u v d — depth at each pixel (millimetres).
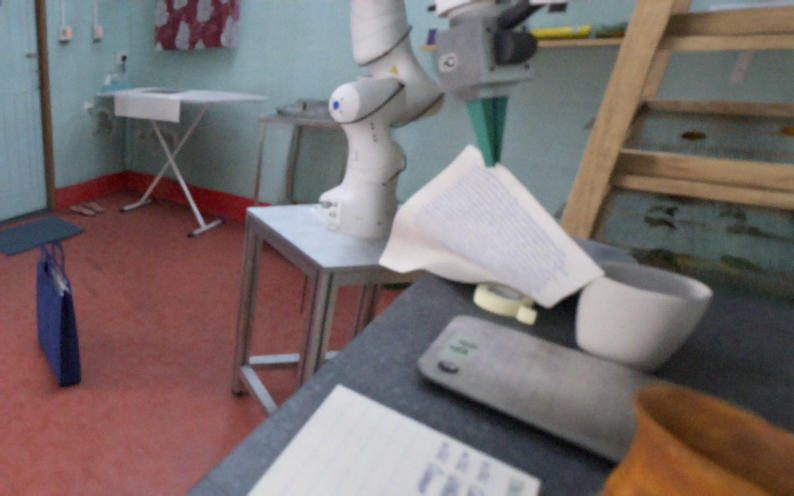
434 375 476
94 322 2009
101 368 1720
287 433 438
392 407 461
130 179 3804
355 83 1040
